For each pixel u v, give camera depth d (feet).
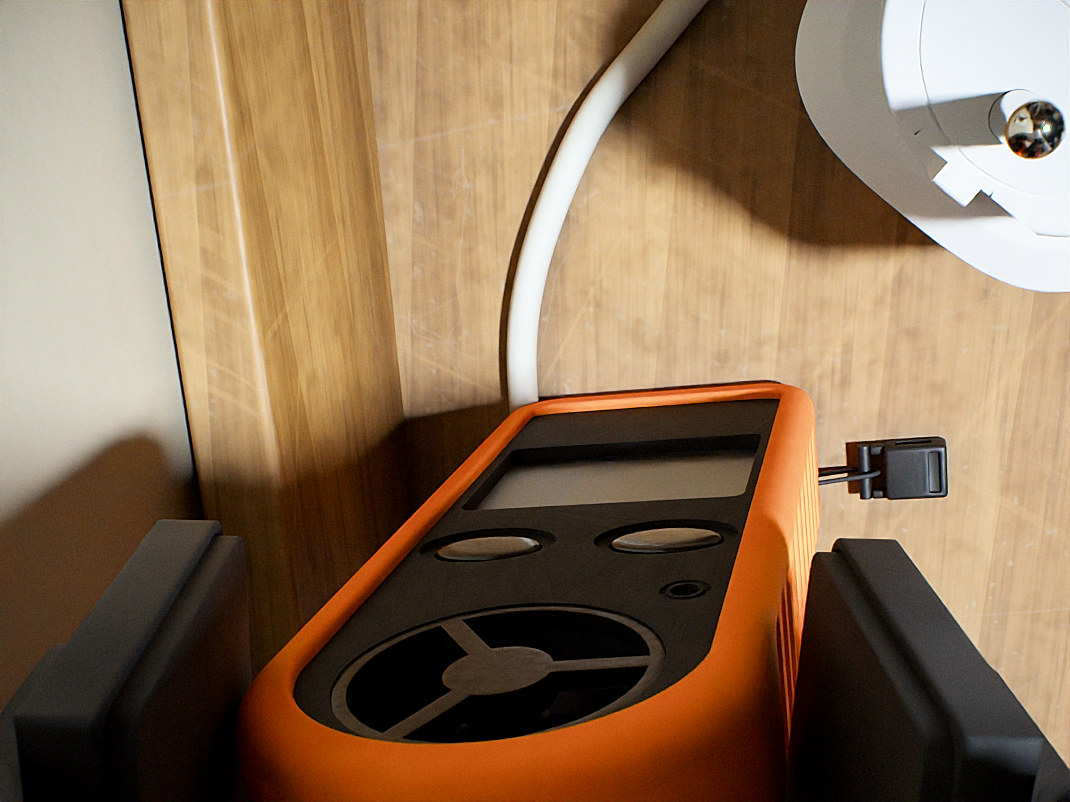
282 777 0.345
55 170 0.483
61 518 0.493
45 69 0.476
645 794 0.331
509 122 0.652
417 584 0.468
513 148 0.656
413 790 0.325
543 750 0.330
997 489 0.665
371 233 0.662
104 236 0.515
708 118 0.631
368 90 0.652
